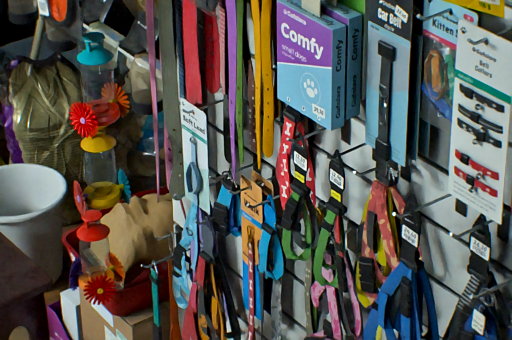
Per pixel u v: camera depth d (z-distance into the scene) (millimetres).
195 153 2523
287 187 2296
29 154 3946
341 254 2191
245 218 2500
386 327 2102
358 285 2245
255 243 2496
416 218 1973
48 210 3650
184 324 2701
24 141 3921
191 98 2531
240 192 2506
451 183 1926
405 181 2148
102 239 2784
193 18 2442
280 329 2545
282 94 2141
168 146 2727
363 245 2177
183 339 2727
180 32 2530
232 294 2764
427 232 2139
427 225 2133
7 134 3977
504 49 1751
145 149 4157
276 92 2336
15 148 3950
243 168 2503
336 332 2348
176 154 2632
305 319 2543
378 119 2024
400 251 2045
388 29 1949
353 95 2057
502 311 1996
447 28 1876
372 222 2136
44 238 3707
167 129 2605
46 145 3941
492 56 1774
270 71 2305
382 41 1963
